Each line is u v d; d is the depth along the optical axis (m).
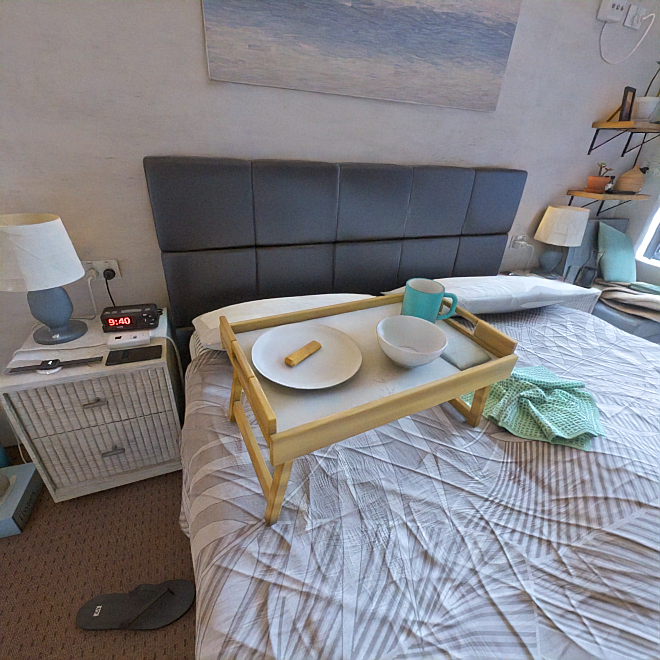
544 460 0.665
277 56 1.097
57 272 0.990
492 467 0.674
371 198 1.362
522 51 1.438
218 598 0.475
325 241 1.381
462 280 1.310
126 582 0.995
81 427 1.056
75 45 0.941
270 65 1.101
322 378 0.570
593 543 0.528
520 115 1.579
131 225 1.192
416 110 1.384
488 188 1.560
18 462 1.329
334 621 0.445
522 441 0.717
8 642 0.867
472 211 1.589
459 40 1.288
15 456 1.352
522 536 0.557
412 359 0.575
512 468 0.669
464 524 0.573
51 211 1.090
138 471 1.199
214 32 1.012
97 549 1.069
